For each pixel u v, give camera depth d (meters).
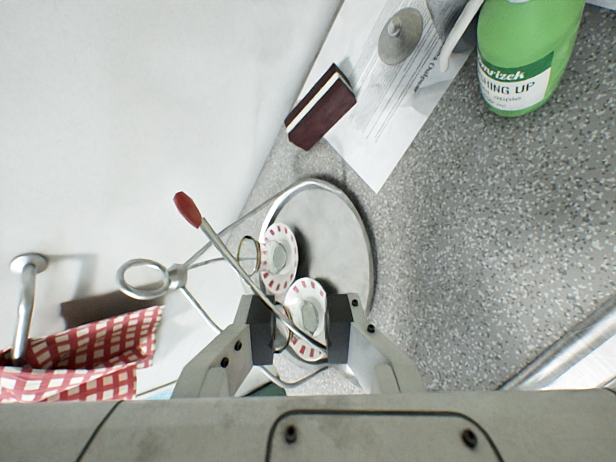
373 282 0.344
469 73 0.304
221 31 0.367
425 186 0.326
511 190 0.269
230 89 0.421
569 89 0.246
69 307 0.474
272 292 0.497
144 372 0.734
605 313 0.217
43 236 0.381
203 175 0.483
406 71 0.355
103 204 0.406
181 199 0.085
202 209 0.526
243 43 0.393
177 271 0.253
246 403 0.058
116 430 0.052
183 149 0.432
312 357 0.394
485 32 0.203
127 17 0.302
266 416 0.055
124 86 0.337
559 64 0.206
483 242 0.281
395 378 0.071
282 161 0.513
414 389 0.069
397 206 0.349
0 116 0.287
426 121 0.332
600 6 0.236
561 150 0.246
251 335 0.092
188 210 0.085
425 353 0.310
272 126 0.512
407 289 0.331
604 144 0.228
